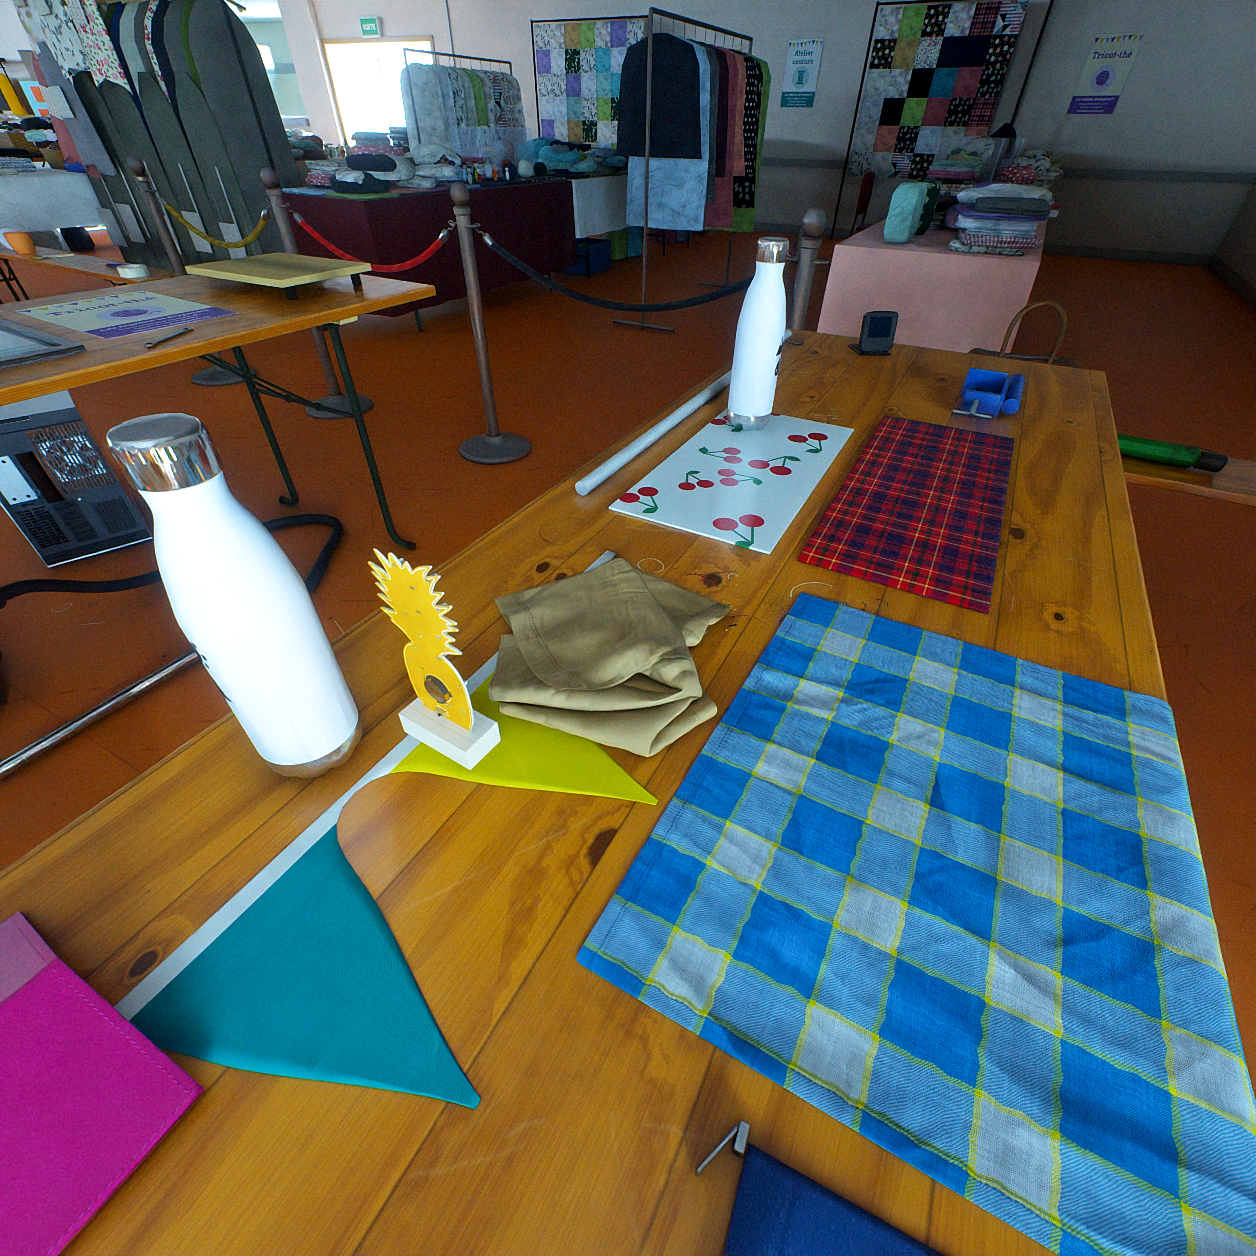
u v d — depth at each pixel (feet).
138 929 1.198
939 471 2.824
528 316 15.048
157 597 6.064
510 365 12.017
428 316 14.865
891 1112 0.992
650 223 13.562
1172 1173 0.943
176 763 1.503
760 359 2.911
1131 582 2.176
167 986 1.119
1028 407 3.534
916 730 1.617
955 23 20.926
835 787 1.475
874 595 2.091
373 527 7.172
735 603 2.043
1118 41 19.975
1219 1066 1.049
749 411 3.076
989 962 1.172
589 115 27.872
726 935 1.202
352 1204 0.902
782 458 2.917
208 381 10.757
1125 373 12.179
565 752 1.544
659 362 12.333
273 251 13.685
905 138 23.159
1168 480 4.989
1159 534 7.332
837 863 1.323
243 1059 1.034
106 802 1.416
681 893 1.265
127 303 5.051
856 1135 0.972
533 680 1.672
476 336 7.860
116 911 1.225
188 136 12.546
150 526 7.099
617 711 1.608
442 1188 0.916
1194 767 4.650
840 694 1.715
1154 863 1.334
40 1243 0.842
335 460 8.552
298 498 7.403
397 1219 0.890
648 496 2.597
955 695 1.720
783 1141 0.964
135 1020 1.077
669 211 13.211
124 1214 0.893
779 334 2.864
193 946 1.172
